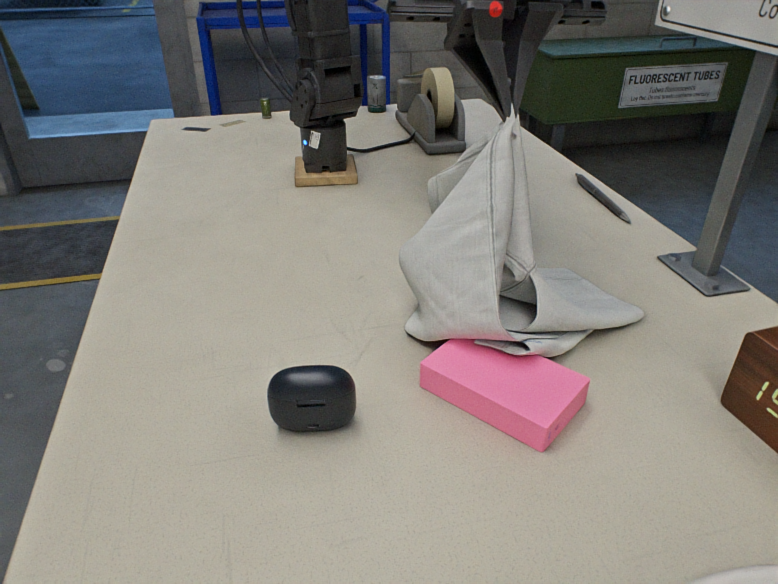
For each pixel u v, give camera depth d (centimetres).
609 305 53.6
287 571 33.0
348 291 57.6
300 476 38.6
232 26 230.6
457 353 45.7
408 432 41.9
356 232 68.3
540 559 33.6
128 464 39.4
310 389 39.2
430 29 313.4
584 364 48.2
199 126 102.7
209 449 40.5
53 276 236.2
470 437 41.5
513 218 46.7
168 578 32.6
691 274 59.6
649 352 49.6
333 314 54.3
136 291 57.5
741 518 35.9
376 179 82.1
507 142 44.0
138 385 46.0
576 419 43.0
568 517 36.0
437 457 39.9
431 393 45.3
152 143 95.0
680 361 48.6
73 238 264.2
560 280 58.4
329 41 71.2
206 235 67.7
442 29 314.8
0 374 186.4
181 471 38.9
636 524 35.5
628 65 302.7
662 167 340.9
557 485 38.0
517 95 44.4
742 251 255.4
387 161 88.2
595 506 36.6
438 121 90.0
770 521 35.7
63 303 220.6
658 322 53.2
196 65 295.6
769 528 35.3
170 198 76.5
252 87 307.1
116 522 35.6
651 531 35.1
